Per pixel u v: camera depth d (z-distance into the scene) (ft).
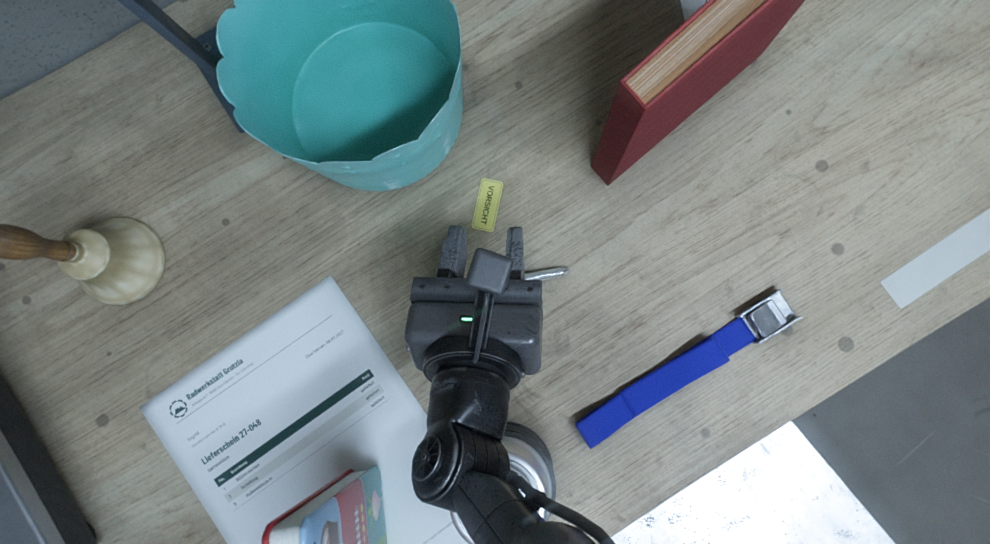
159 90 2.129
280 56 1.997
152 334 2.063
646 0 2.116
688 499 2.260
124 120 2.123
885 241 2.033
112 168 2.110
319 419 2.027
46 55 2.089
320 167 1.756
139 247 2.025
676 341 2.022
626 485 1.989
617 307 2.035
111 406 2.047
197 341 2.058
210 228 2.087
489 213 2.068
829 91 2.077
